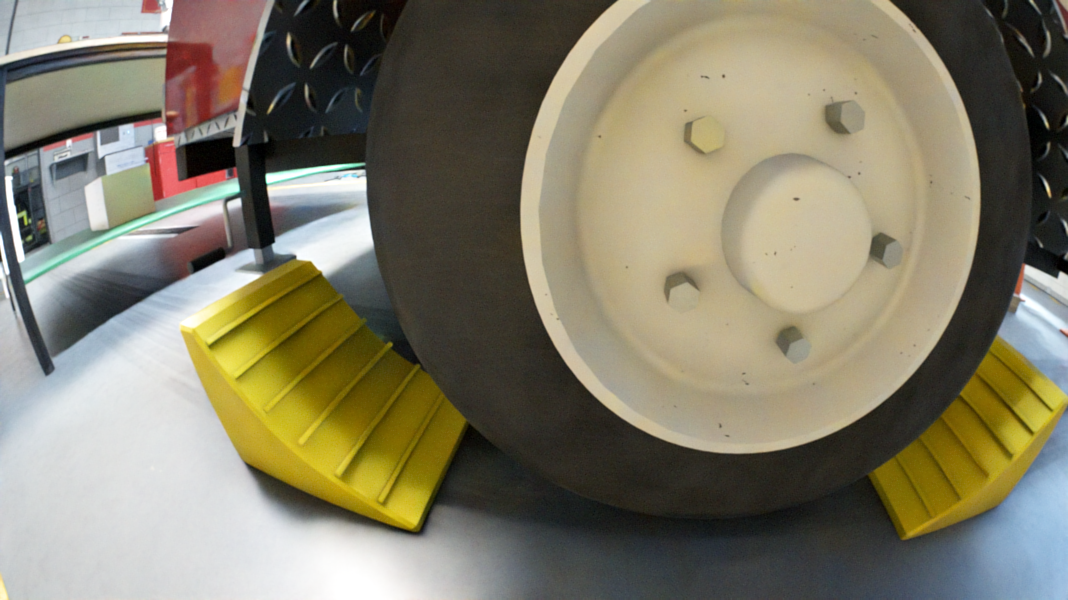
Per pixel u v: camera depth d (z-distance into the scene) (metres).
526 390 0.249
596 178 0.231
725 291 0.234
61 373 0.297
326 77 0.215
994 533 0.184
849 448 0.240
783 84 0.179
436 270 0.218
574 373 0.243
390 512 0.289
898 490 0.288
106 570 0.107
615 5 0.150
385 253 0.226
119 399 0.325
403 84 0.172
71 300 0.583
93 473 0.191
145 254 1.073
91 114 0.554
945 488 0.242
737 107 0.190
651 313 0.260
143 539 0.170
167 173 2.886
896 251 0.187
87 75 0.308
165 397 0.371
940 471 0.263
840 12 0.138
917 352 0.202
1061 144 0.091
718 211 0.212
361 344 0.417
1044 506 0.159
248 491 0.287
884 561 0.228
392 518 0.288
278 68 0.166
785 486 0.261
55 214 1.397
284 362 0.316
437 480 0.345
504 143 0.187
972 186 0.143
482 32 0.159
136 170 0.664
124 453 0.248
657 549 0.293
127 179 0.634
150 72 0.577
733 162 0.200
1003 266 0.151
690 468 0.265
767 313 0.236
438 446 0.380
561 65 0.167
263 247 0.559
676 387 0.278
